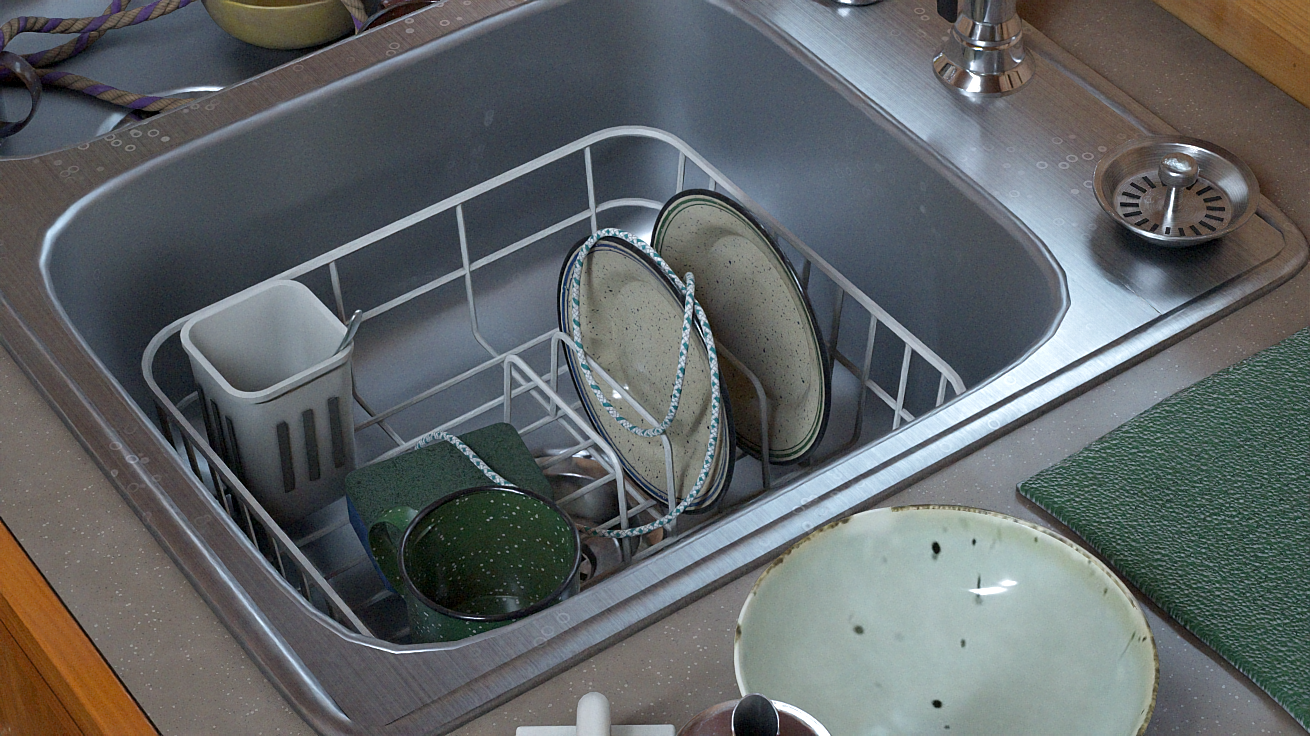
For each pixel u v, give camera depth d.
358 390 1.528
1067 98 1.425
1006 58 1.420
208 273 1.452
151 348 1.398
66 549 1.201
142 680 1.146
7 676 1.324
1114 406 1.262
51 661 1.157
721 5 1.494
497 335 1.563
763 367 1.447
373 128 1.467
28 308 1.311
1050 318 1.304
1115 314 1.302
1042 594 1.126
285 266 1.482
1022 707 1.108
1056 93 1.428
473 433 1.433
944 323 1.433
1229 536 1.196
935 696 1.119
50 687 1.181
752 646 1.088
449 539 1.351
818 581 1.124
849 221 1.473
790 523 1.202
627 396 1.400
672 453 1.389
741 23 1.487
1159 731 1.122
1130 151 1.361
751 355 1.453
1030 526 1.124
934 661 1.127
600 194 1.587
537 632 1.158
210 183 1.421
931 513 1.132
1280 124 1.414
